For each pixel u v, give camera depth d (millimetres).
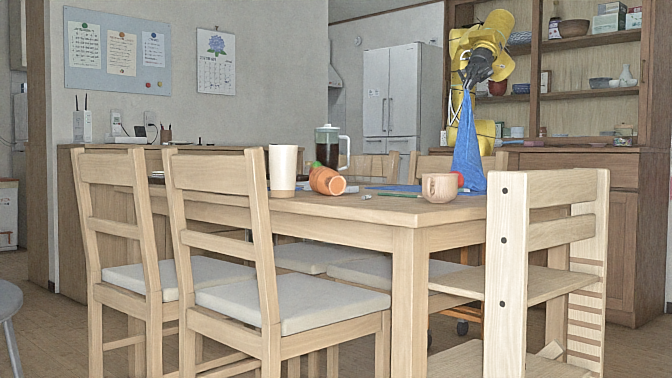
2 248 5036
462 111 1891
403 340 1254
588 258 1560
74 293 3402
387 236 1303
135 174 1663
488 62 1925
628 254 2913
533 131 3412
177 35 4062
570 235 1435
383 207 1309
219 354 2515
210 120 4276
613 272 2975
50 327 2880
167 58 4010
